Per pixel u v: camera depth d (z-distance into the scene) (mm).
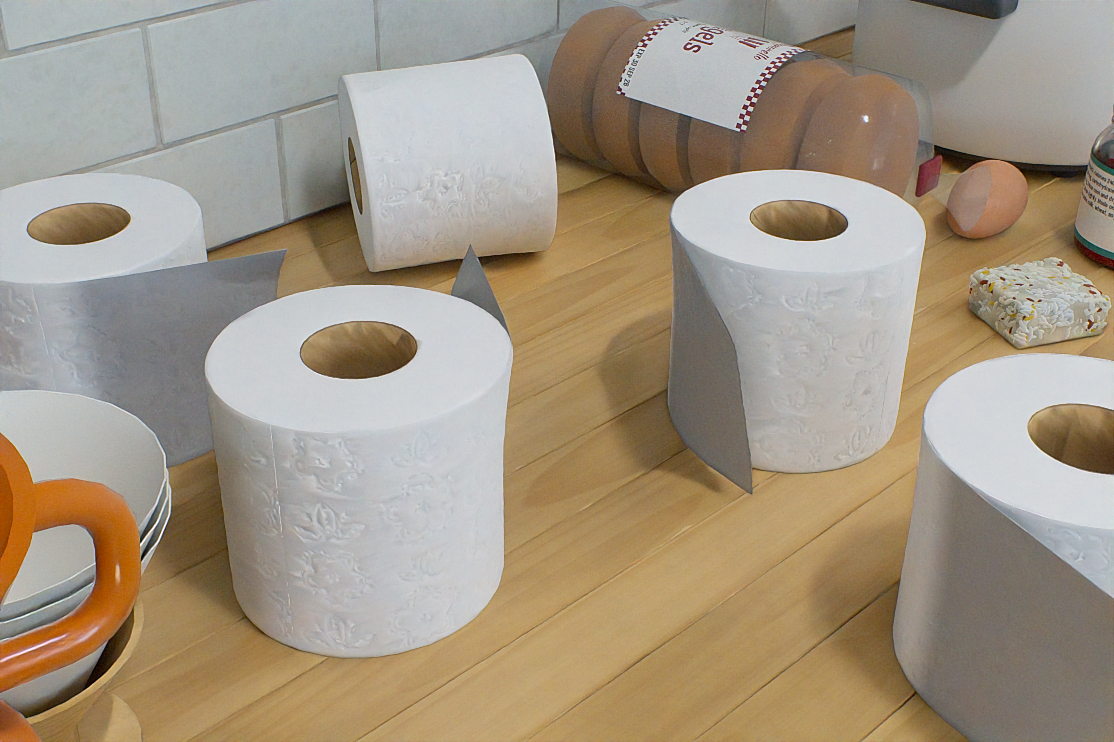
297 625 531
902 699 520
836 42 1177
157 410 622
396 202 747
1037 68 883
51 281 575
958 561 480
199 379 626
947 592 491
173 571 578
